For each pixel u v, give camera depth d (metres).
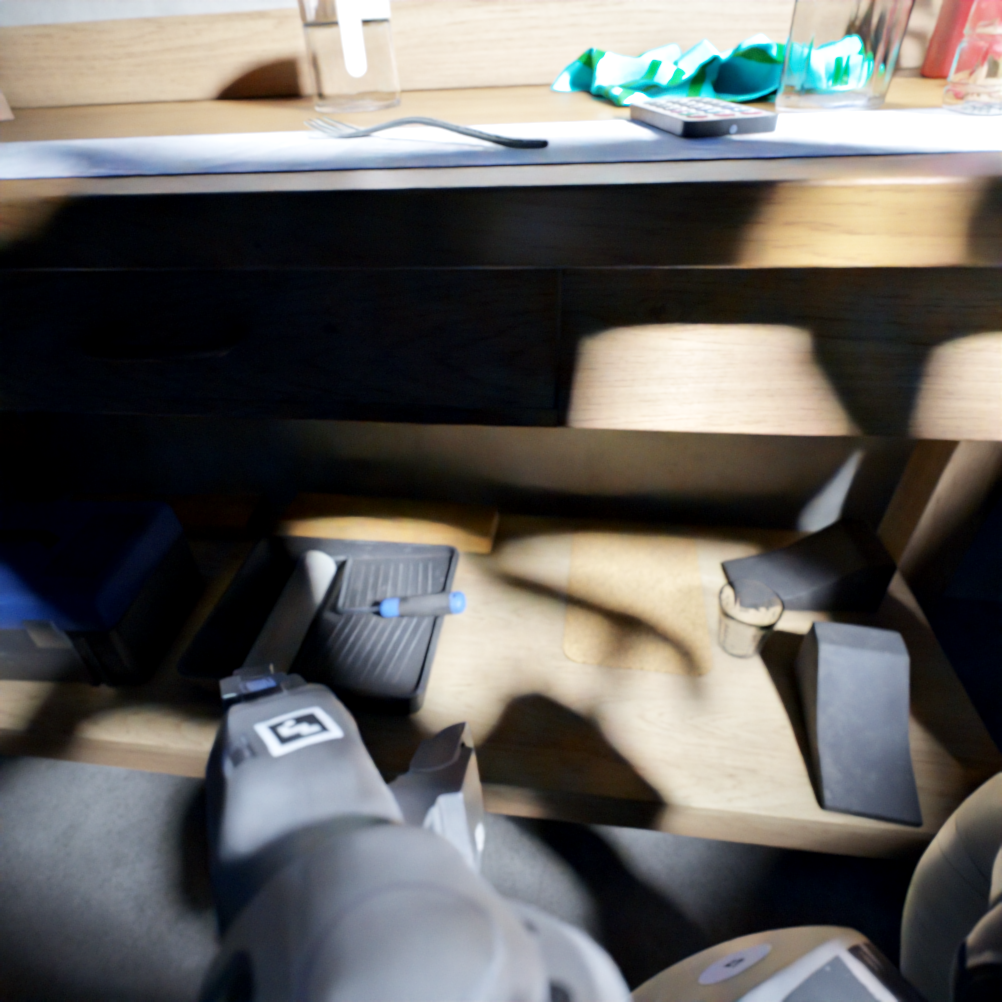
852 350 0.347
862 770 0.690
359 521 1.067
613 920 0.776
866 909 0.773
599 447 1.078
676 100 0.428
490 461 1.129
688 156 0.309
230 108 0.687
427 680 0.767
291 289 0.370
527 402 0.395
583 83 0.658
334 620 0.896
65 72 0.806
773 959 0.181
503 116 0.496
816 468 1.044
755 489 1.086
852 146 0.310
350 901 0.091
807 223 0.267
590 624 0.904
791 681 0.815
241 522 1.080
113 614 0.782
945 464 0.857
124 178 0.339
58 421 1.214
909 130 0.342
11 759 0.993
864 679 0.724
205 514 1.103
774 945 0.195
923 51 0.675
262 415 0.431
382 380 0.399
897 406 0.363
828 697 0.726
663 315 0.349
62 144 0.475
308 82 0.775
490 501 1.186
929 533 0.926
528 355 0.375
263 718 0.159
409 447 1.135
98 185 0.325
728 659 0.847
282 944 0.089
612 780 0.719
